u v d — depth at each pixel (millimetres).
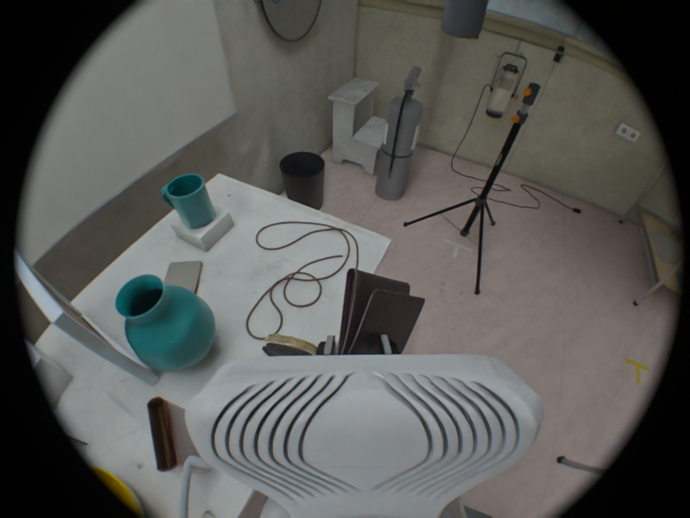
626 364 1271
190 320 423
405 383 67
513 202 1997
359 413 63
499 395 64
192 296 452
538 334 1373
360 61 2093
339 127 1934
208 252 668
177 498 375
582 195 2031
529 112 1827
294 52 1477
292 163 1752
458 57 1791
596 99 1564
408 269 1586
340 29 1768
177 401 465
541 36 1486
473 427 64
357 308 228
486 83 1828
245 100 1315
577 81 1554
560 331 1385
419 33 1786
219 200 780
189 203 586
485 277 1577
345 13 1735
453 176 2144
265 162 1652
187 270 620
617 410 1129
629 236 1863
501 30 1569
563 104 1689
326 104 2016
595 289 1557
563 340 1355
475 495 953
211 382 71
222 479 400
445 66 1868
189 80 885
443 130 2202
